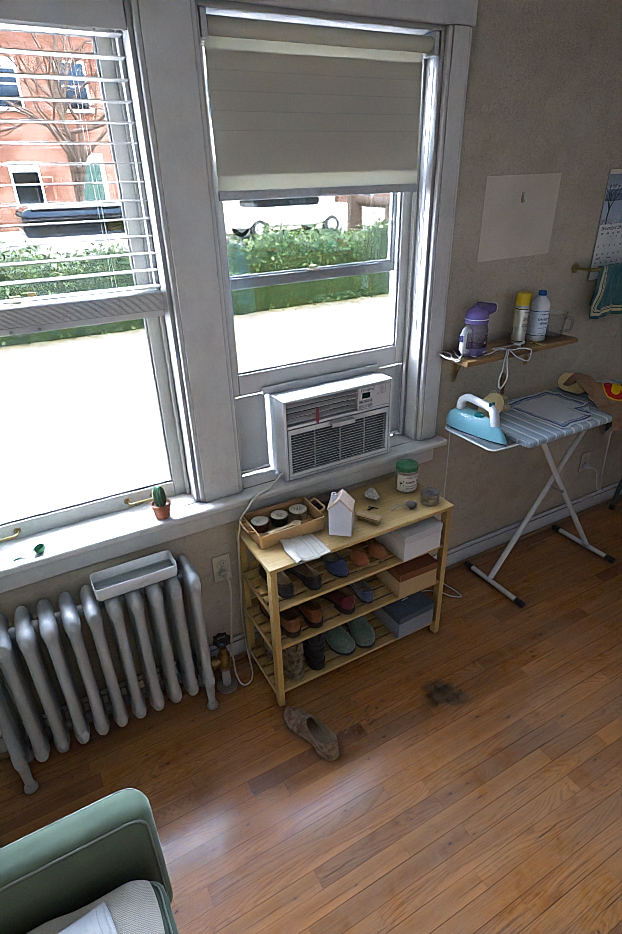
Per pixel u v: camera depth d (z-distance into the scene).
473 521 2.796
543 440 2.118
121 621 1.748
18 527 1.768
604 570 2.785
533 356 2.511
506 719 2.047
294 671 2.113
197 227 1.561
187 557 2.029
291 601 1.940
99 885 1.203
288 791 1.830
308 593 1.974
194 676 2.001
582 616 2.505
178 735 2.024
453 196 1.932
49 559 1.692
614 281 2.425
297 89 1.612
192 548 2.024
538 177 2.111
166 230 1.529
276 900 1.559
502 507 2.869
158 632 1.850
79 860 1.152
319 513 2.013
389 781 1.851
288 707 2.072
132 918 1.117
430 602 2.337
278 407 1.951
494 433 2.111
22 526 1.773
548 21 1.866
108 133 1.510
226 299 1.797
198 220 1.555
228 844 1.691
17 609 1.709
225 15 1.474
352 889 1.578
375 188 1.842
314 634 2.048
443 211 1.937
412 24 1.650
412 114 1.813
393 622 2.308
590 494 3.225
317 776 1.872
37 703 1.969
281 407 1.928
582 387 2.384
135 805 1.222
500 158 1.992
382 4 1.565
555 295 2.419
